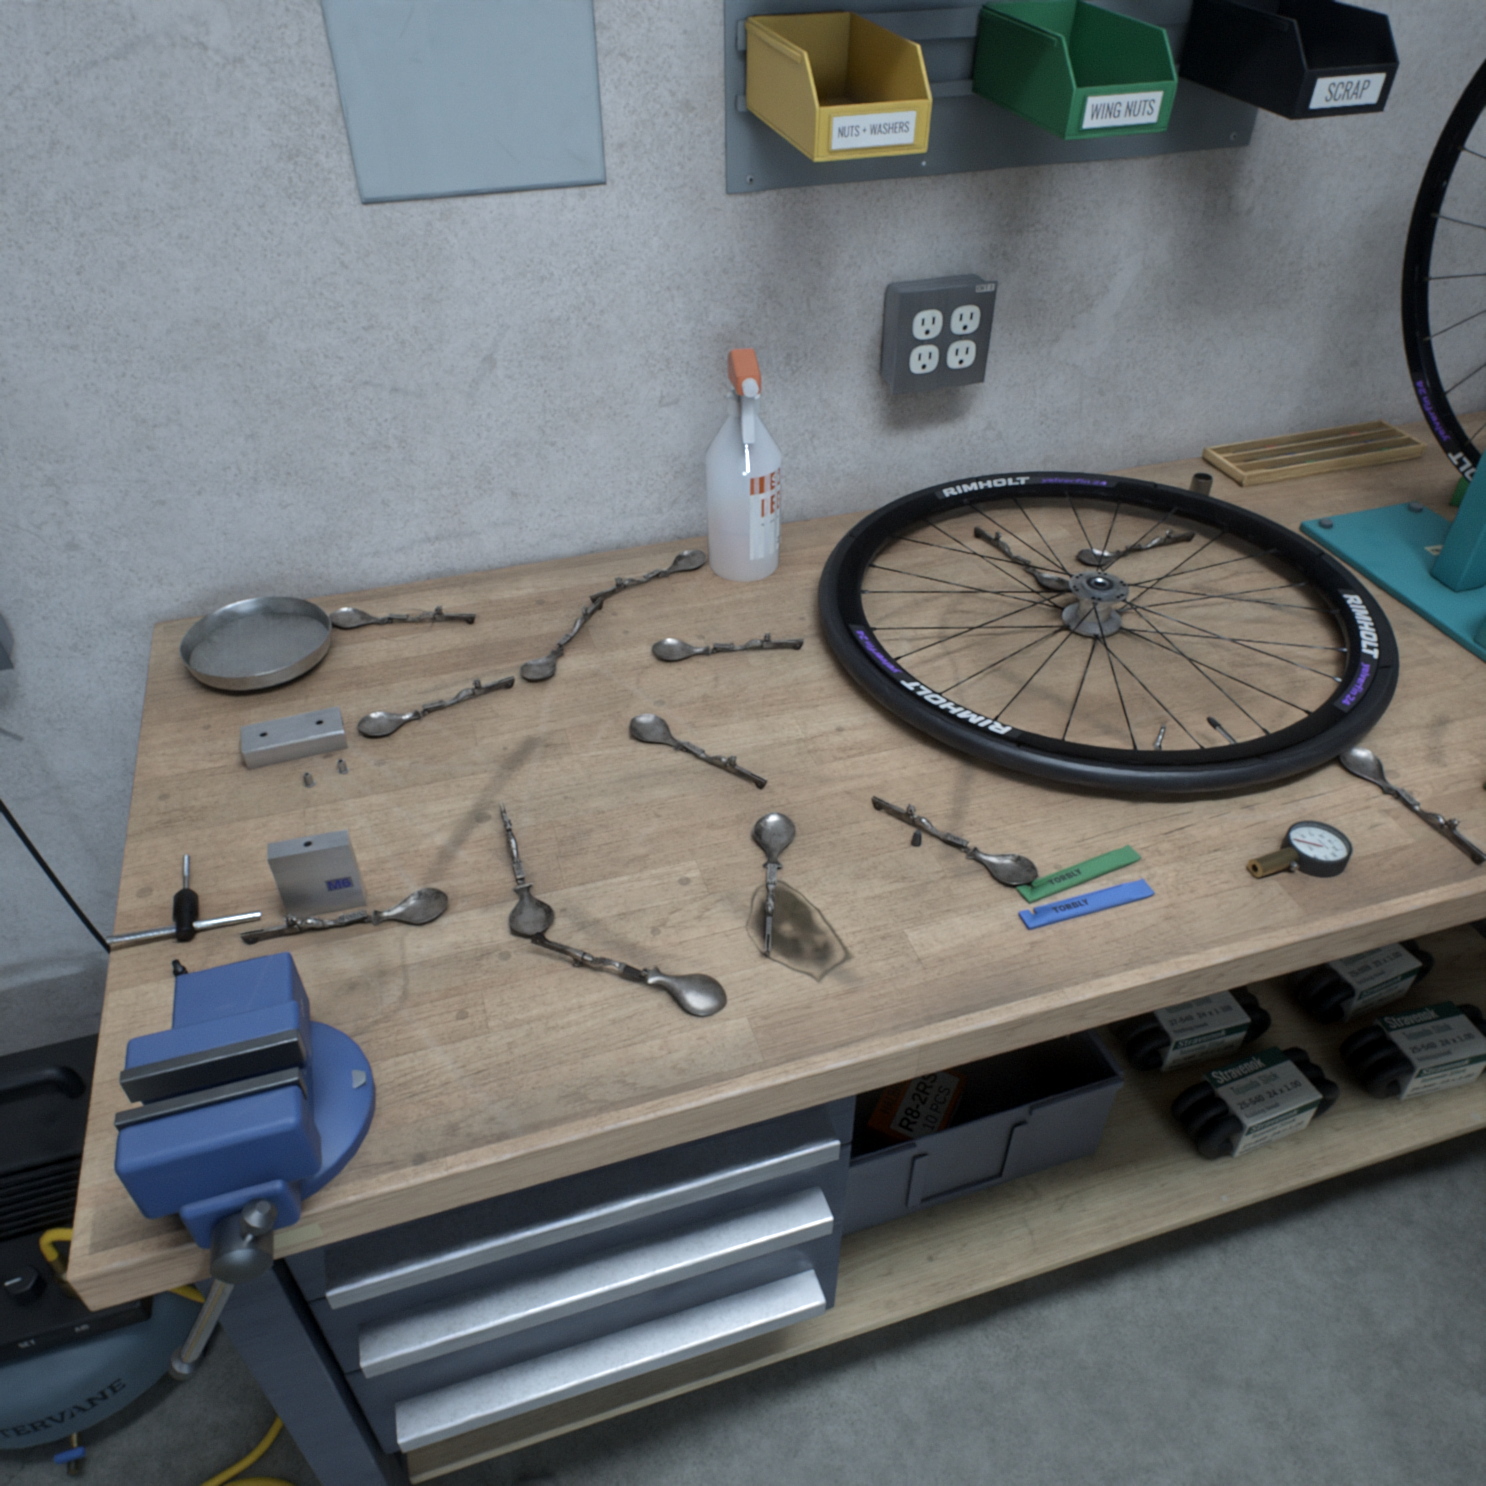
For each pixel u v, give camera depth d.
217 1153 0.654
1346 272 1.473
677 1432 1.469
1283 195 1.378
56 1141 1.328
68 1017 1.586
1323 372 1.560
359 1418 1.041
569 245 1.168
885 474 1.448
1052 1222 1.442
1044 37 1.042
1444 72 1.345
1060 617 1.268
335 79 1.024
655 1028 0.851
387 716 1.132
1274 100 1.116
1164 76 1.055
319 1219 0.751
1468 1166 1.748
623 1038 0.844
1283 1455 1.448
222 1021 0.713
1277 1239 1.661
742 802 1.040
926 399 1.401
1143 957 0.901
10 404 1.104
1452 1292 1.603
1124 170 1.299
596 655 1.216
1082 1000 0.873
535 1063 0.828
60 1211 1.373
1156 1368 1.527
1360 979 1.638
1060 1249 1.415
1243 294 1.446
